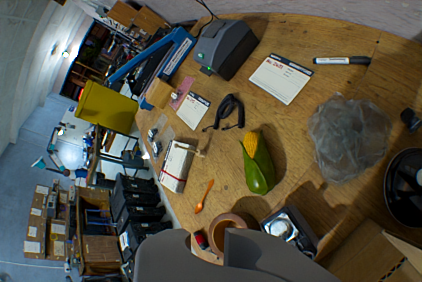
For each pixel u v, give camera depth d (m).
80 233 1.994
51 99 5.253
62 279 1.401
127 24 1.171
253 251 0.072
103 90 2.920
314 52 0.335
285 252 0.057
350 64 0.266
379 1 0.161
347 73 0.269
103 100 2.946
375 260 0.064
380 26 0.211
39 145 3.258
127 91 4.843
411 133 0.148
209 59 0.441
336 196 0.232
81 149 4.619
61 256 1.731
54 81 5.509
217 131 0.479
